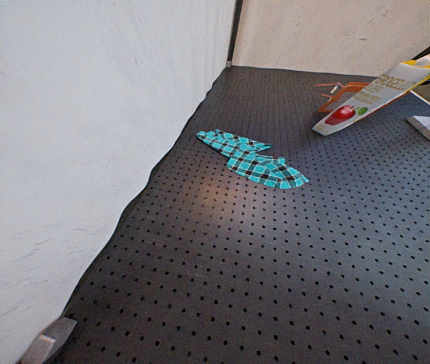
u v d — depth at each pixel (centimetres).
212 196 25.6
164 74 21.7
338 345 14.8
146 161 26.2
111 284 17.7
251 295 17.2
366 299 17.1
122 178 19.4
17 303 11.7
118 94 15.1
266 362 14.1
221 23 43.5
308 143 35.2
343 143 35.4
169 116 27.5
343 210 24.3
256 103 47.9
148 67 17.5
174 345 14.7
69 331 14.8
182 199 25.2
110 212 20.6
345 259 19.7
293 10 50.7
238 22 55.4
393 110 46.2
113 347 14.6
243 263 19.3
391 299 17.2
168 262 19.2
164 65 21.1
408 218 23.5
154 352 14.4
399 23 48.8
